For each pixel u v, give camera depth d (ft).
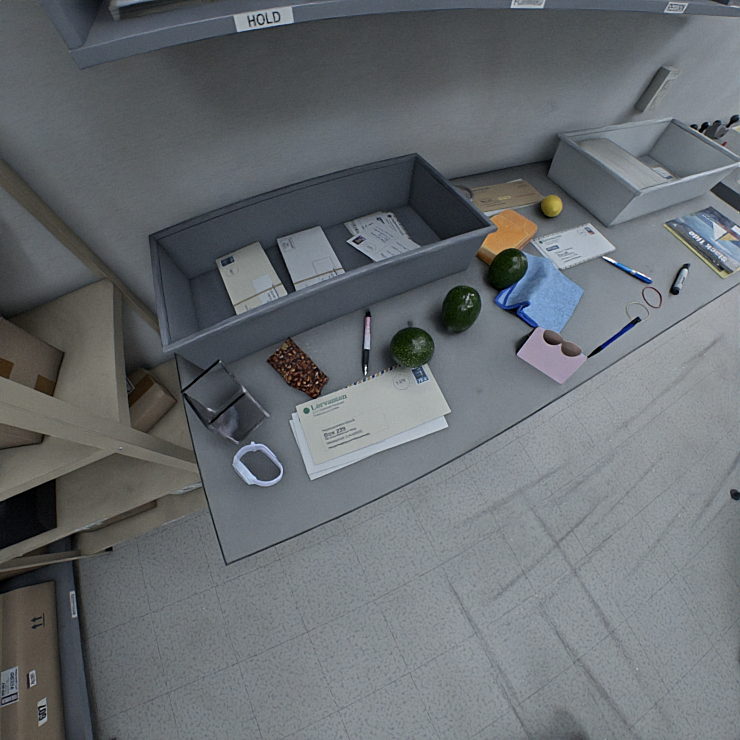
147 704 2.968
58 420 1.075
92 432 1.244
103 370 1.626
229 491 1.476
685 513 3.942
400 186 2.266
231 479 1.503
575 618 3.415
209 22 0.625
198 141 1.569
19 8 0.868
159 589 3.554
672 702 2.935
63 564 3.304
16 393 0.927
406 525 4.006
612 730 2.850
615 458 4.352
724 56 2.512
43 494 2.279
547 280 1.930
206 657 3.231
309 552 3.842
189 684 3.089
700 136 2.591
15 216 1.396
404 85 1.774
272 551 3.834
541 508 4.062
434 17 1.483
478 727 2.928
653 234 2.410
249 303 1.860
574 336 1.895
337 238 2.239
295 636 3.379
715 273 2.215
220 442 1.587
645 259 2.255
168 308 1.536
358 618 3.485
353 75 1.611
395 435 1.600
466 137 2.317
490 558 3.791
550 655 3.240
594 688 3.053
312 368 1.748
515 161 2.766
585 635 3.320
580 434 4.537
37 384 1.444
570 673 3.140
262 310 1.452
